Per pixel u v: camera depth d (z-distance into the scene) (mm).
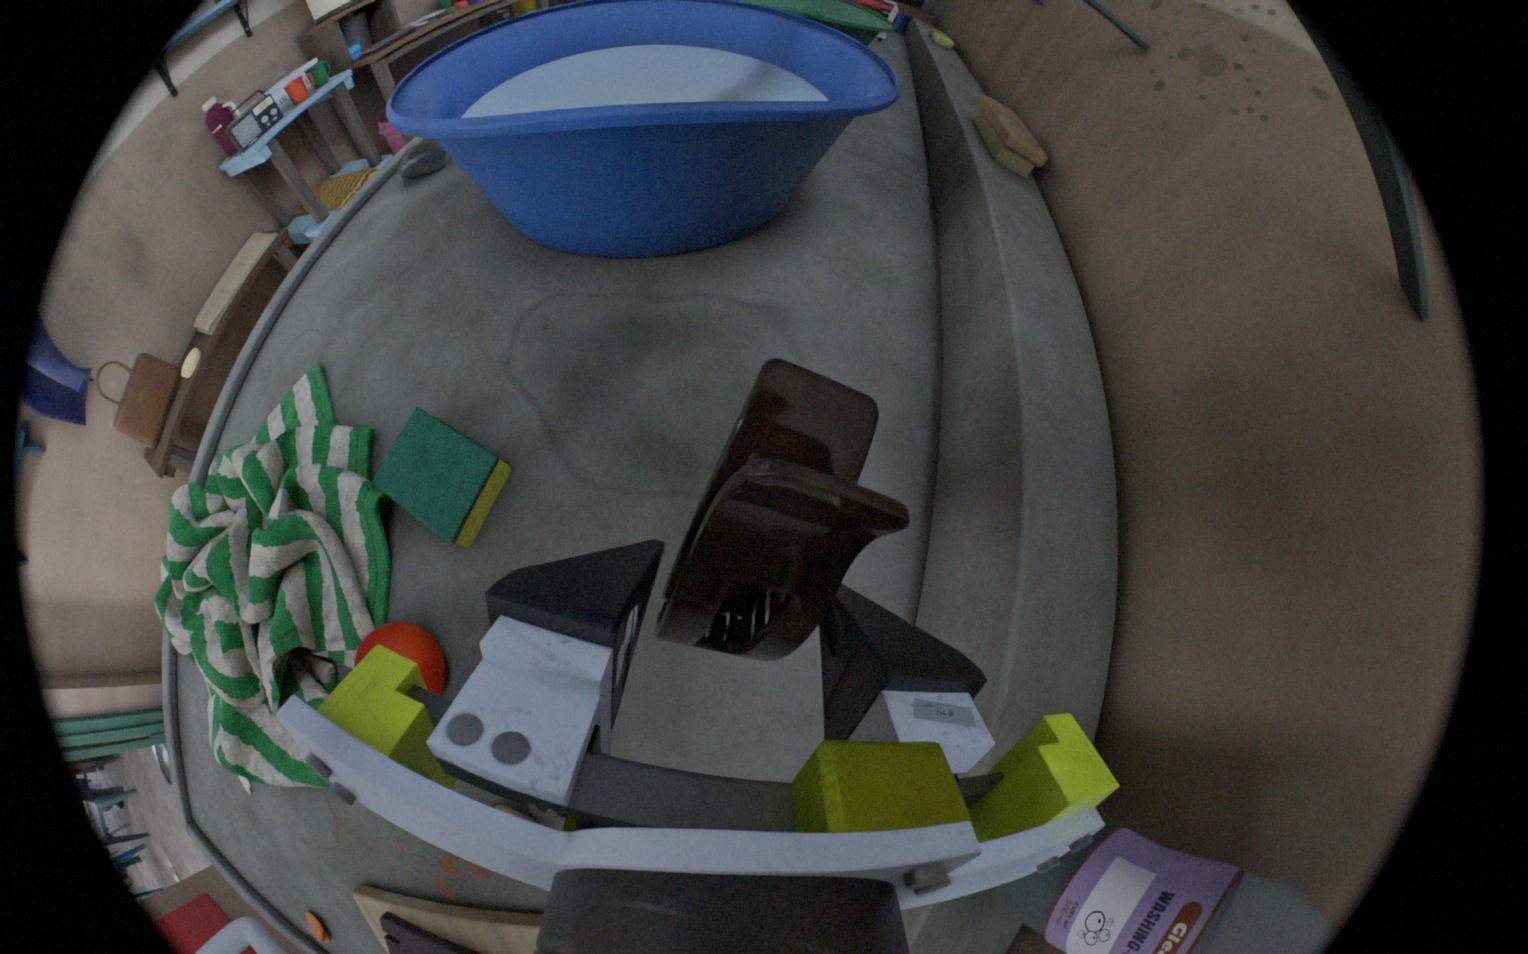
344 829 121
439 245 241
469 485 184
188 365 363
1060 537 164
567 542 210
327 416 189
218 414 149
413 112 110
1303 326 57
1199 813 67
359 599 160
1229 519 110
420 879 128
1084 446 184
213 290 409
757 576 92
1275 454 83
